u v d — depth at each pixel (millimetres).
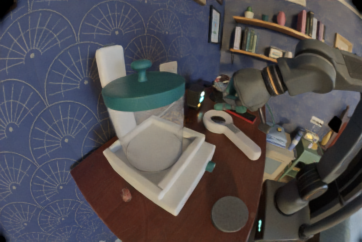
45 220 171
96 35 234
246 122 505
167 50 522
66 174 279
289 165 1156
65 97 234
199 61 846
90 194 233
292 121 1128
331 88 90
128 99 137
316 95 805
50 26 107
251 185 275
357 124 97
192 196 261
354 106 450
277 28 665
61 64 188
